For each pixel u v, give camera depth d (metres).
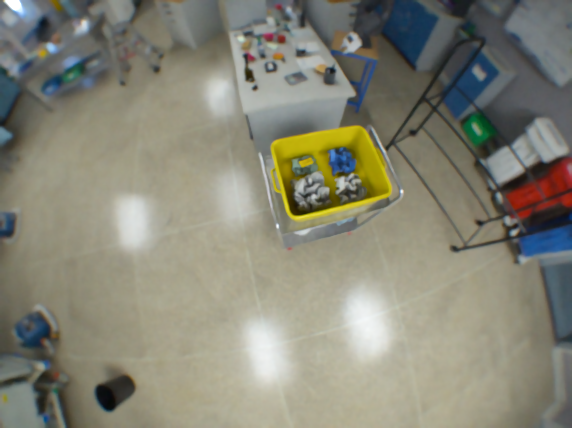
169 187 1.900
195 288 1.604
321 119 1.523
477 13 1.443
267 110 1.308
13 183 2.026
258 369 1.394
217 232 1.754
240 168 1.945
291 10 1.495
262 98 1.277
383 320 1.495
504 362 1.248
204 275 1.639
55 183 1.975
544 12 0.788
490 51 1.428
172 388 1.315
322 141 1.038
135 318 1.505
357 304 1.547
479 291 1.511
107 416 1.155
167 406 1.254
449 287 1.547
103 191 1.909
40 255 1.665
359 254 1.676
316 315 1.530
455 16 1.590
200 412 1.253
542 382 1.079
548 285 1.442
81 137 2.196
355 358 1.405
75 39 1.732
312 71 1.363
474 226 1.717
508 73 1.325
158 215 1.810
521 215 1.459
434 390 1.253
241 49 1.481
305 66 1.381
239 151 2.005
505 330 1.356
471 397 1.179
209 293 1.592
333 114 1.493
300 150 1.069
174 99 2.291
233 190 1.875
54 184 1.971
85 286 1.578
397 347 1.414
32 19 2.959
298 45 1.383
